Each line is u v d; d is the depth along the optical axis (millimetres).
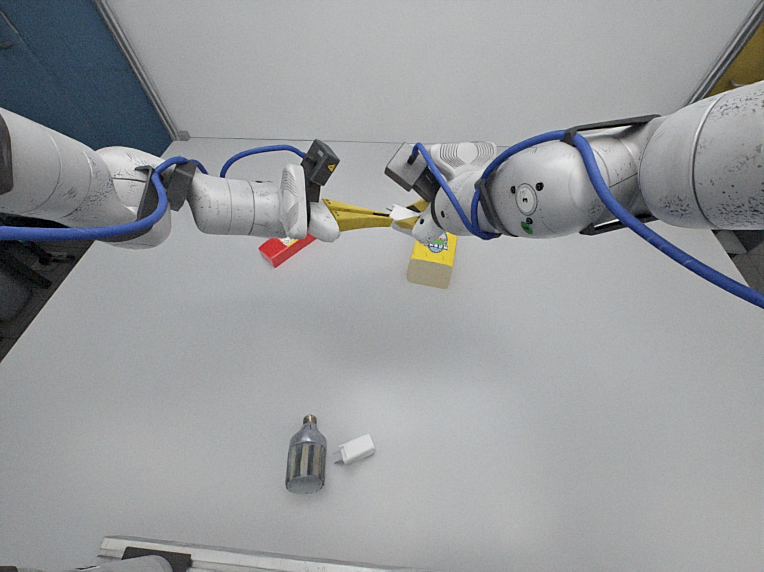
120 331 760
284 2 871
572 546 522
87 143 1442
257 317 775
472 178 341
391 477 582
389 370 695
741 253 1720
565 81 972
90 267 872
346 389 674
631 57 908
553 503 555
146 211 319
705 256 858
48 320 780
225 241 918
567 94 1001
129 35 963
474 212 311
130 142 1415
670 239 894
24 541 536
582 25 859
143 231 322
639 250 873
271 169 1104
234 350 728
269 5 879
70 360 720
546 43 898
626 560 510
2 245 1703
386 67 981
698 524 534
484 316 766
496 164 271
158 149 1431
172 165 347
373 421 637
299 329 755
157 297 813
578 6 828
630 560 510
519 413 640
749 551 512
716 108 152
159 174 333
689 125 159
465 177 361
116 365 712
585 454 597
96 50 1118
